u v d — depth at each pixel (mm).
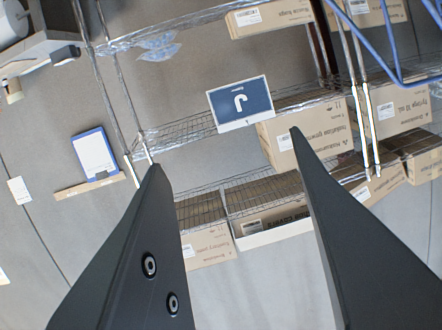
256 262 2383
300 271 2456
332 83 1776
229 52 1890
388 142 1782
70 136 1957
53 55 1465
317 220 73
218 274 2388
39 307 2388
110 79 1872
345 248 64
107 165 2013
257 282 2449
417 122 1530
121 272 81
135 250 90
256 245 1655
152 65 1873
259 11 1281
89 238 2199
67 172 2030
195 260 1623
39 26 1107
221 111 1334
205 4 1782
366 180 1604
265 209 1516
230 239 1600
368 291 54
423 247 2555
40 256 2218
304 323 2676
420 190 2342
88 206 2120
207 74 1922
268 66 1937
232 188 1853
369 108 1408
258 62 1924
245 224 1620
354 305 53
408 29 1914
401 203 2358
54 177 2031
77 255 2238
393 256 57
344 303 55
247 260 2369
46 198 2073
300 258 2413
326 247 66
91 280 80
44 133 1930
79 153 1970
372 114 1416
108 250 88
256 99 1331
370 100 1395
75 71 1831
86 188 2065
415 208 2393
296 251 2387
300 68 1956
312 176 84
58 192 2055
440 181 2341
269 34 1873
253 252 2350
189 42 1850
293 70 1957
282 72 1956
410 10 1867
